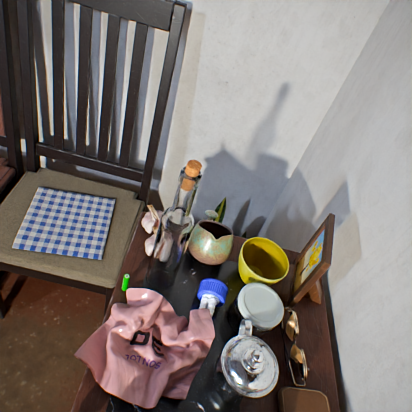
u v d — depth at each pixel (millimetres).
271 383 514
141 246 723
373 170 741
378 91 810
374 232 679
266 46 992
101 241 1103
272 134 1186
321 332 689
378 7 893
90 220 1148
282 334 644
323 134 1079
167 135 1241
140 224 761
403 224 601
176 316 631
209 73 1067
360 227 733
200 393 557
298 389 583
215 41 1000
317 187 1015
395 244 608
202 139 1234
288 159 1248
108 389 502
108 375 525
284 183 1326
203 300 635
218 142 1235
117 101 1171
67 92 1171
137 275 675
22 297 1392
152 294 583
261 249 739
